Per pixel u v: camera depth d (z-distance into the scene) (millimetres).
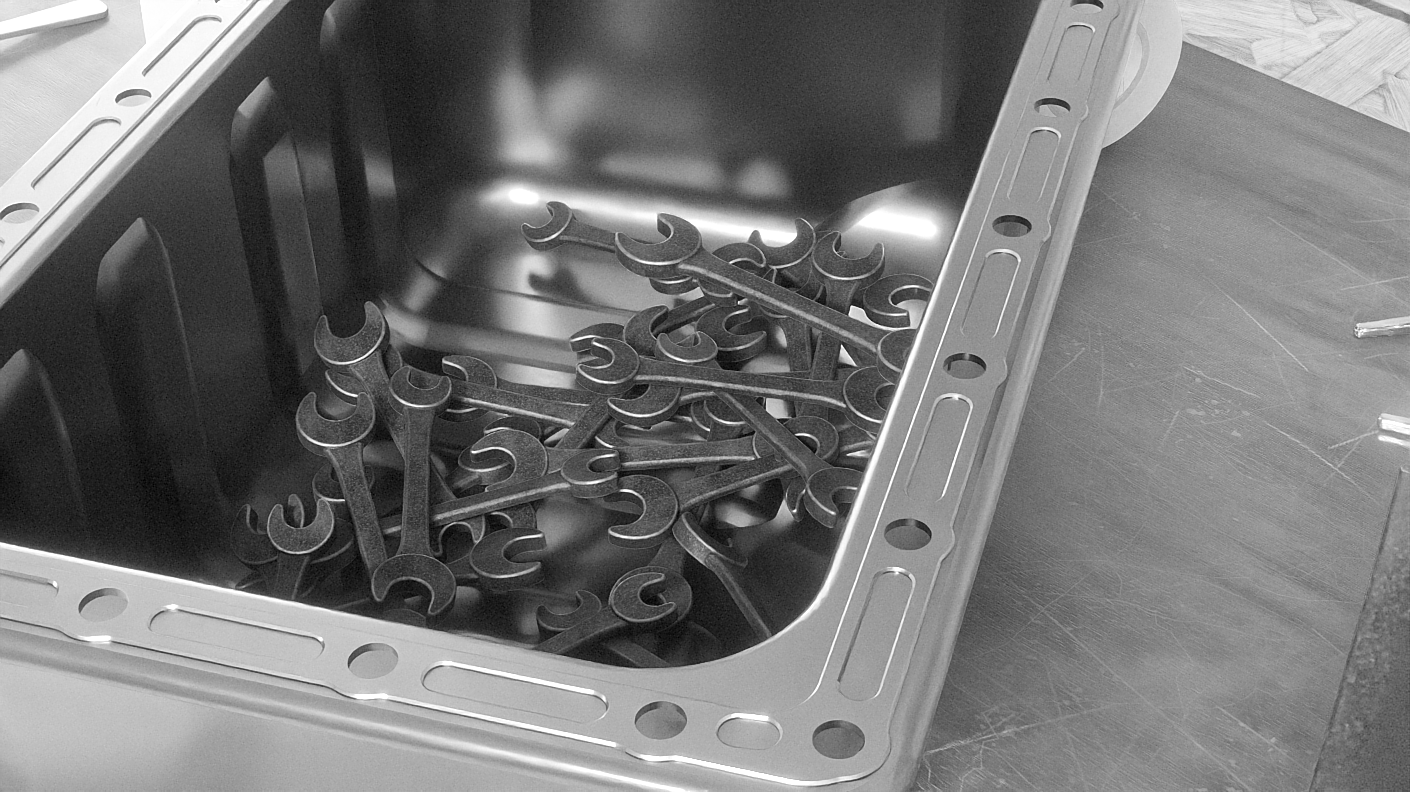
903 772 386
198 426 595
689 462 622
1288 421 685
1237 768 572
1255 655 604
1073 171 538
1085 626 611
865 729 391
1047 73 575
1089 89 568
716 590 608
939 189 708
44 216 528
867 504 441
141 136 559
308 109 642
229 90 594
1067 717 584
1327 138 818
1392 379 703
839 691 399
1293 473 666
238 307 618
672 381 620
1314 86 849
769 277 681
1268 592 624
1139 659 602
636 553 621
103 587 424
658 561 598
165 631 415
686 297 719
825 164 716
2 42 848
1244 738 580
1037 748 575
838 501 592
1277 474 665
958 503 440
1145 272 747
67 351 534
